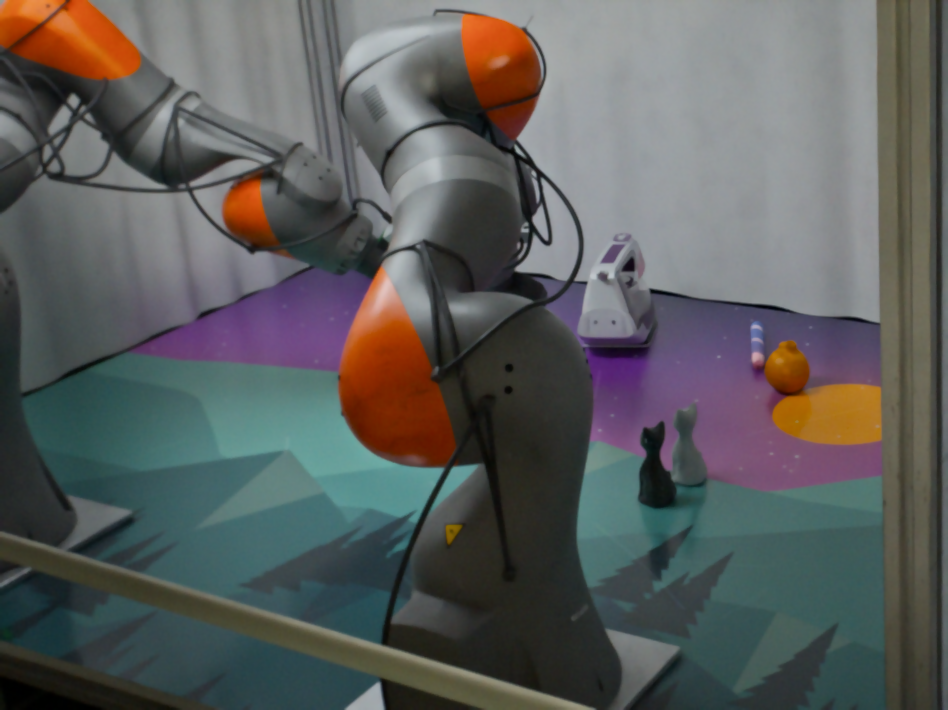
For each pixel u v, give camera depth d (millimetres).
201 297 2837
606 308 2506
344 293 2911
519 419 1482
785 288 2736
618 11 2708
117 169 2620
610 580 1885
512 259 2171
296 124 2991
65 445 2312
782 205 2681
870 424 2280
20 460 1966
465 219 1583
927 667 1230
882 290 1137
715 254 2773
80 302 2594
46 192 2510
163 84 2176
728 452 2208
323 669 1725
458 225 1577
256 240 2232
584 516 2042
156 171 2178
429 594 1553
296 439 2302
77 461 2258
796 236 2679
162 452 2276
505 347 1473
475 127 1777
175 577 1930
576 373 1516
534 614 1552
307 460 2233
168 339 2715
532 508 1526
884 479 1190
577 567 1608
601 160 2815
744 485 2110
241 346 2671
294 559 1962
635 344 2594
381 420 1460
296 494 2133
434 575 1543
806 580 1868
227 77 2812
